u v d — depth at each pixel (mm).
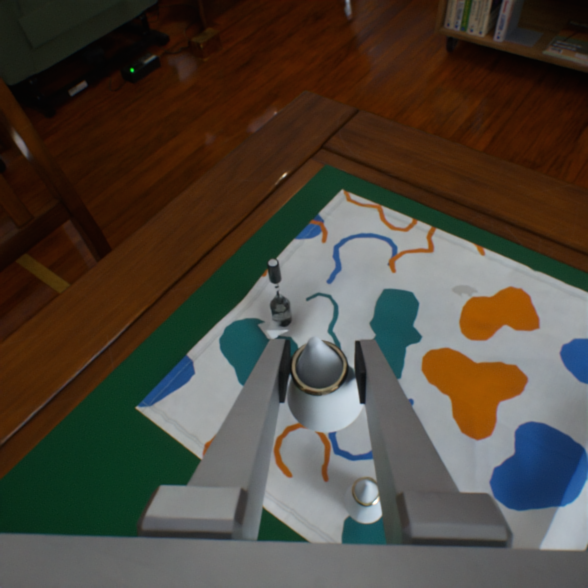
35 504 414
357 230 566
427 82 2054
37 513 410
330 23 2401
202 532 87
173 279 545
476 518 87
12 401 472
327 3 2522
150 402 460
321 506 395
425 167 620
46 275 1586
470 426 424
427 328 484
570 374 445
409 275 523
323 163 639
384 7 2454
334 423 194
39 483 424
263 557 75
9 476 430
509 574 72
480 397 438
